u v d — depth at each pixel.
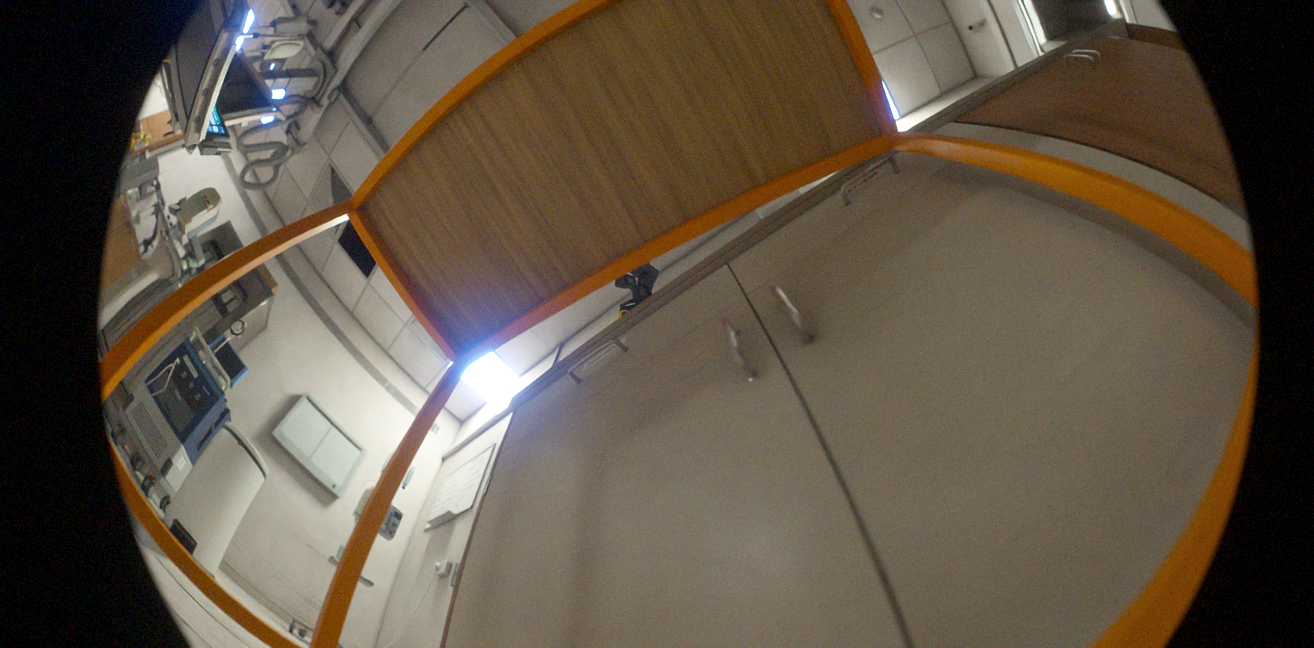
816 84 0.509
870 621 0.160
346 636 1.088
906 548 0.183
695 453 0.387
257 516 0.998
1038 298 0.222
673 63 0.486
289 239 0.338
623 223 0.621
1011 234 0.287
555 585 0.342
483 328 0.701
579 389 0.702
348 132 1.889
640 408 0.520
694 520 0.318
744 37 0.465
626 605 0.277
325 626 0.173
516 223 0.601
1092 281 0.177
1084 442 0.127
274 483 1.281
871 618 0.161
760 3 0.430
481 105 0.484
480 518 0.561
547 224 0.609
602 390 0.637
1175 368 0.072
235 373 1.010
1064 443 0.141
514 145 0.530
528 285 0.664
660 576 0.287
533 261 0.641
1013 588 0.110
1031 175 0.257
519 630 0.307
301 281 2.222
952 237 0.355
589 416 0.596
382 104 1.856
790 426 0.335
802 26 0.451
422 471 2.729
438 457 2.995
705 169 0.583
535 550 0.410
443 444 3.143
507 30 1.703
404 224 0.568
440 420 3.276
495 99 0.483
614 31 0.448
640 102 0.517
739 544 0.271
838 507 0.243
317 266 2.426
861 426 0.283
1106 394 0.127
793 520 0.259
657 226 0.629
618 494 0.409
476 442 2.755
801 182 0.574
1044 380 0.180
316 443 1.783
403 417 2.853
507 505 0.540
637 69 0.487
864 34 1.917
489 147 0.525
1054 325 0.195
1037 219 0.266
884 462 0.244
